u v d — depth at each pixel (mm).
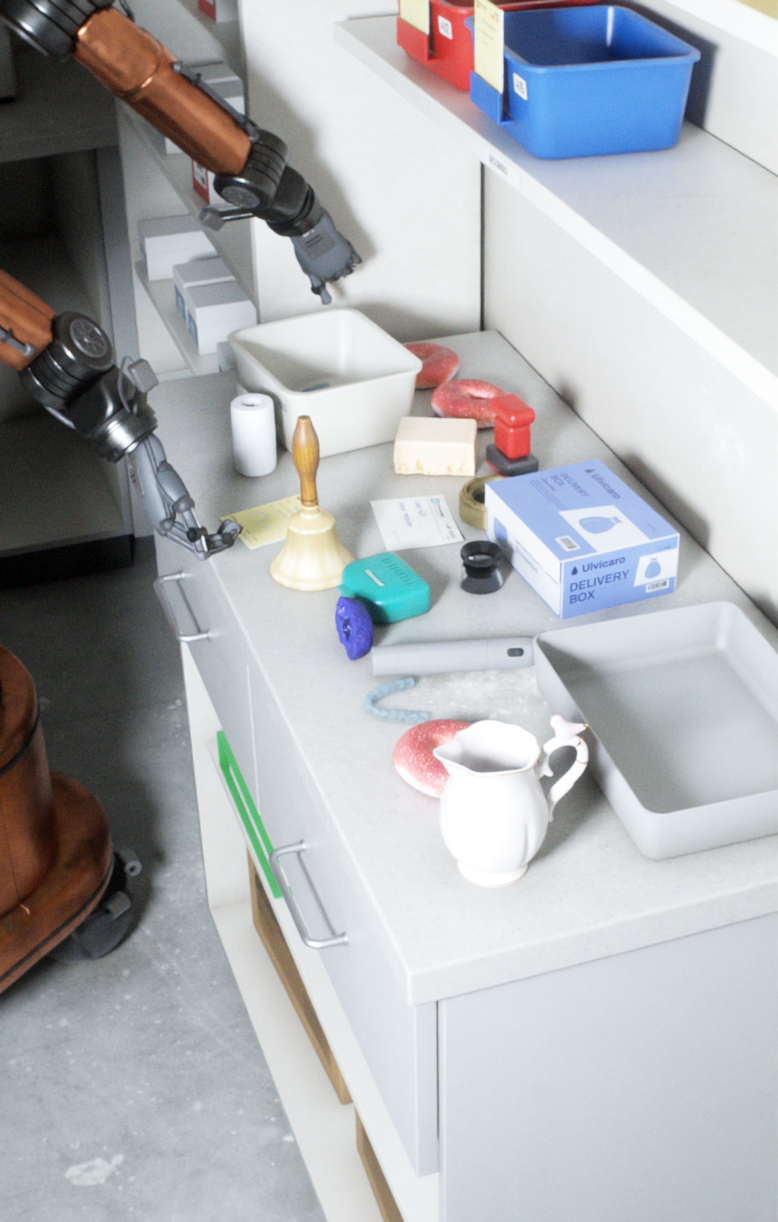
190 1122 2297
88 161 2984
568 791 1416
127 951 2572
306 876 1609
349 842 1369
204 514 1801
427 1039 1320
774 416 1543
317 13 1930
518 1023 1327
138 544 3553
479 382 1990
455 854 1307
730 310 1207
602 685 1532
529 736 1298
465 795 1280
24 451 3651
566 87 1437
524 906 1304
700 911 1312
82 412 1631
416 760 1411
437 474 1859
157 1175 2222
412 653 1539
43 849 2300
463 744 1301
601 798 1408
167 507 1630
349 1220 2018
